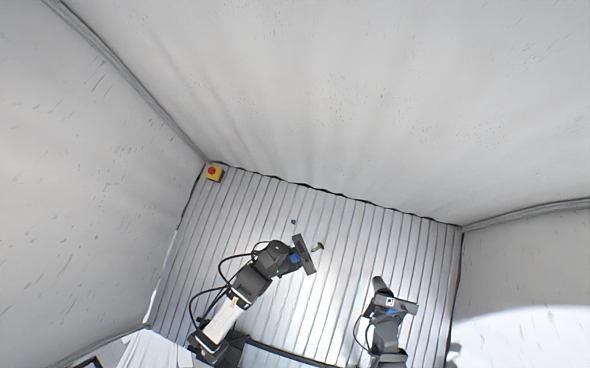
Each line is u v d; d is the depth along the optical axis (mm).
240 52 406
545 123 320
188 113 713
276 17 320
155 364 1360
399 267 912
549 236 522
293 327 851
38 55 387
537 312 506
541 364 488
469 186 605
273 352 799
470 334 687
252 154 895
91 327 620
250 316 874
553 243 511
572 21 210
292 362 797
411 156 574
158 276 933
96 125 514
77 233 528
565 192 472
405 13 252
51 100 410
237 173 1114
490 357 595
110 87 526
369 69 363
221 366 776
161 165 835
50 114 414
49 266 476
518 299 557
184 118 778
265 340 836
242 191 1078
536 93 284
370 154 624
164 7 337
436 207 827
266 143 769
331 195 1047
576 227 478
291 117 590
